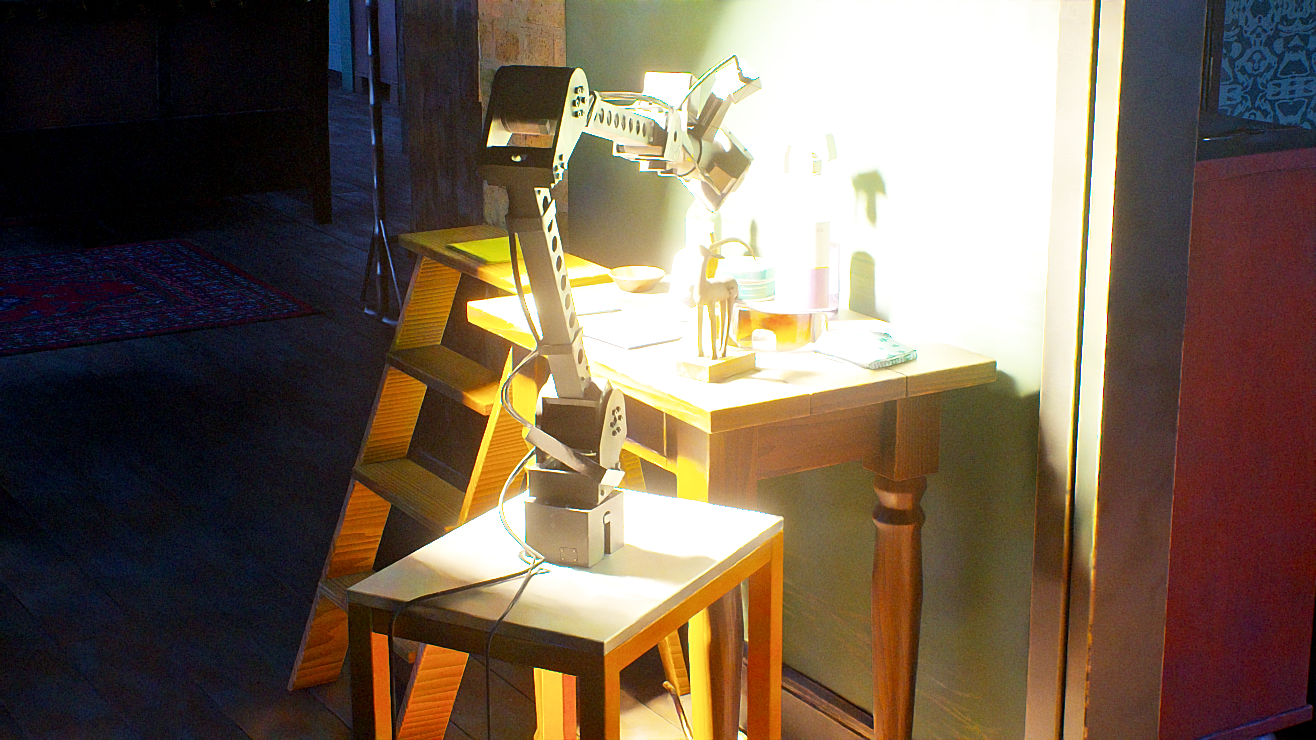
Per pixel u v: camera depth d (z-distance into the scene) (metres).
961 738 2.949
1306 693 3.360
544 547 2.397
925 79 2.812
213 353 5.702
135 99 6.940
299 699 3.543
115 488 4.610
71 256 6.839
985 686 2.886
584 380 2.355
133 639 3.796
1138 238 2.566
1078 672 2.707
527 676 3.630
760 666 2.570
